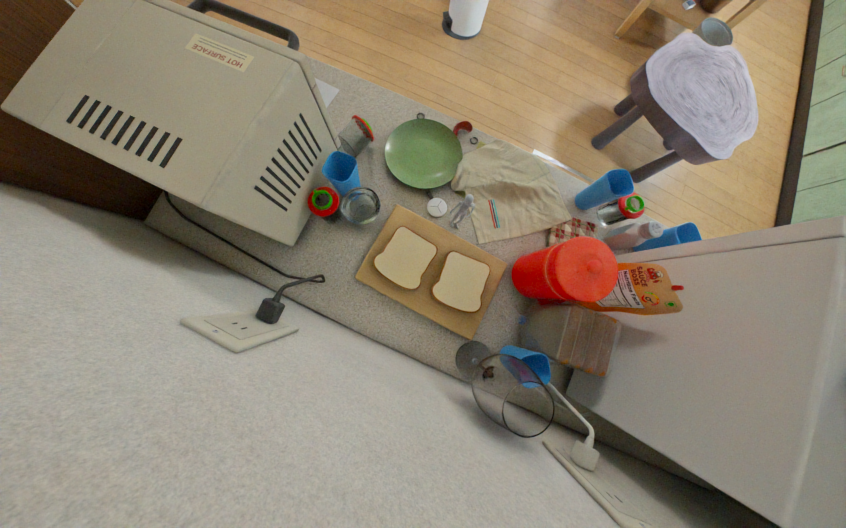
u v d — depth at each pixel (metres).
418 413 0.243
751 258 0.266
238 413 0.132
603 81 1.600
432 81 1.526
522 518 0.152
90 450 0.080
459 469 0.178
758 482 0.193
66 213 0.303
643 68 1.150
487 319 0.474
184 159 0.242
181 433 0.104
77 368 0.107
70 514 0.063
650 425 0.293
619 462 0.379
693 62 1.158
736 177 1.573
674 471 0.457
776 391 0.207
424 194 0.496
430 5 1.599
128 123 0.243
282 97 0.265
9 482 0.062
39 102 0.241
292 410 0.158
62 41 0.251
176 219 0.465
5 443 0.069
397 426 0.200
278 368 0.202
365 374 0.281
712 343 0.269
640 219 0.516
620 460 0.394
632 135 1.561
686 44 1.169
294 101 0.285
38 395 0.087
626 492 0.268
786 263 0.235
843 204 1.252
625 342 0.379
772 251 0.250
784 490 0.179
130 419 0.098
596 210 0.512
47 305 0.134
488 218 0.494
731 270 0.281
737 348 0.246
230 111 0.251
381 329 0.462
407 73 1.524
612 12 1.680
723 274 0.287
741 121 1.132
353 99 0.513
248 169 0.268
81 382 0.102
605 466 0.329
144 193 0.462
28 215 0.238
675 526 0.233
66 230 0.251
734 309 0.262
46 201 0.309
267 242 0.469
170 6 0.266
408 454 0.169
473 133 0.517
